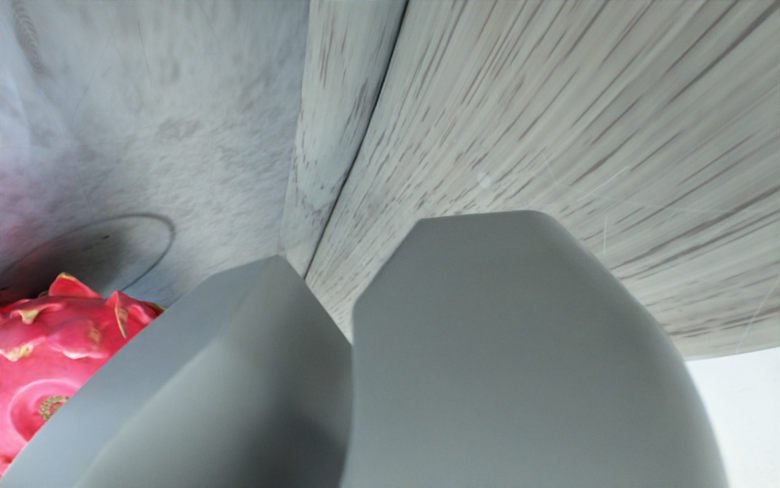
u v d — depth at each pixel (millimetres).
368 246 242
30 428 153
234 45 106
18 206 113
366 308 50
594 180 105
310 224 258
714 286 99
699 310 105
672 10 92
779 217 89
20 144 97
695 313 106
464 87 121
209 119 117
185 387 60
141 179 129
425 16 125
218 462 68
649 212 100
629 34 96
